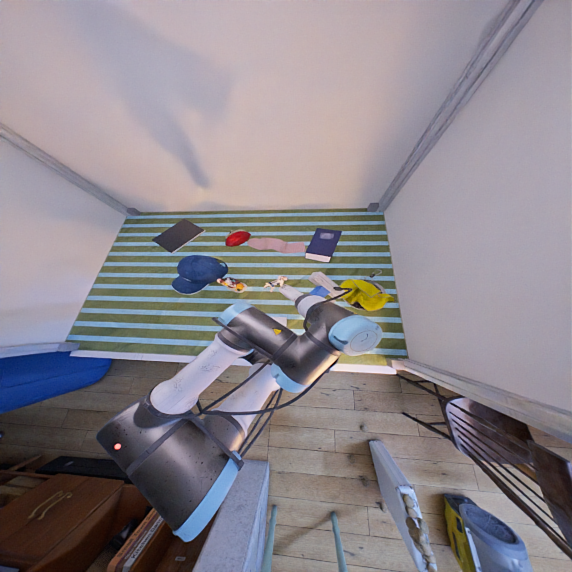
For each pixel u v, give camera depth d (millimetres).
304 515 1073
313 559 1006
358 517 1053
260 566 976
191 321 632
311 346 189
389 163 550
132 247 773
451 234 402
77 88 394
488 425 652
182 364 1440
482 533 824
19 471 1231
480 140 343
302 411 1266
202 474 162
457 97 367
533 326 255
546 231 245
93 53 341
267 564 823
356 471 1128
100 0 283
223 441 194
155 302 669
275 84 376
